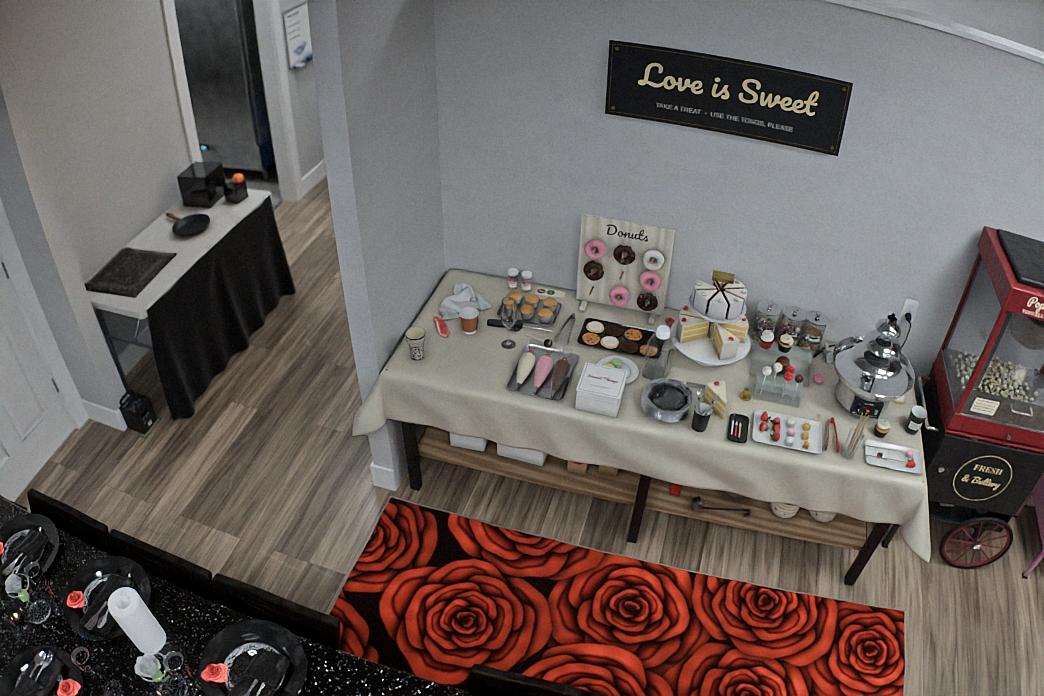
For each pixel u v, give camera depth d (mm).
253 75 5217
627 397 2770
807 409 2709
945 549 3032
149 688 1838
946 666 2561
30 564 1890
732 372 2875
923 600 2831
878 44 2203
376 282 2739
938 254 2610
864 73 2290
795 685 2582
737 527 3212
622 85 2611
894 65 2227
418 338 2846
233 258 3861
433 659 2730
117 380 3551
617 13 2462
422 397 2880
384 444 3214
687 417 2687
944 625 2718
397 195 2753
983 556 2975
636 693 2606
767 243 2858
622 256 2935
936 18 2130
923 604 2815
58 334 3317
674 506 3038
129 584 2064
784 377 2666
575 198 3014
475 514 3295
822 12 2208
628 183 2895
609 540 3180
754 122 2534
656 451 2689
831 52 2288
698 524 3234
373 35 2260
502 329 3080
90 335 3289
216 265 3722
